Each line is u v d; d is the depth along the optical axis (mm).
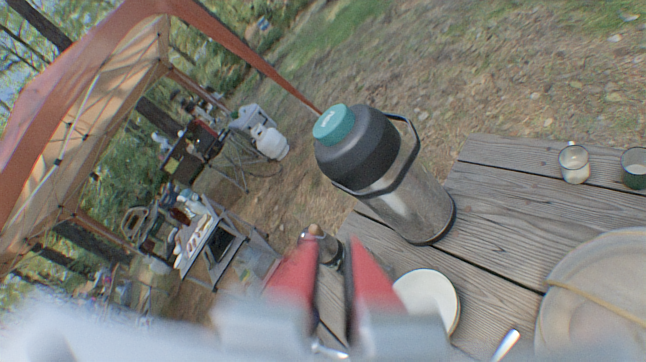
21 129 1859
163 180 9047
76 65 1509
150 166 8323
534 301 387
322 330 659
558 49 1439
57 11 11630
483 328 422
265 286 1944
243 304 54
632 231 241
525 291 407
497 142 963
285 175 3083
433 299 516
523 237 458
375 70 3020
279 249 2381
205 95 4698
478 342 414
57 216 3385
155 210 3897
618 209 562
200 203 1974
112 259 7141
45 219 3148
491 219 524
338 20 5643
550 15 1614
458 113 1802
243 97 7672
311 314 72
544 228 437
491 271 481
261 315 52
